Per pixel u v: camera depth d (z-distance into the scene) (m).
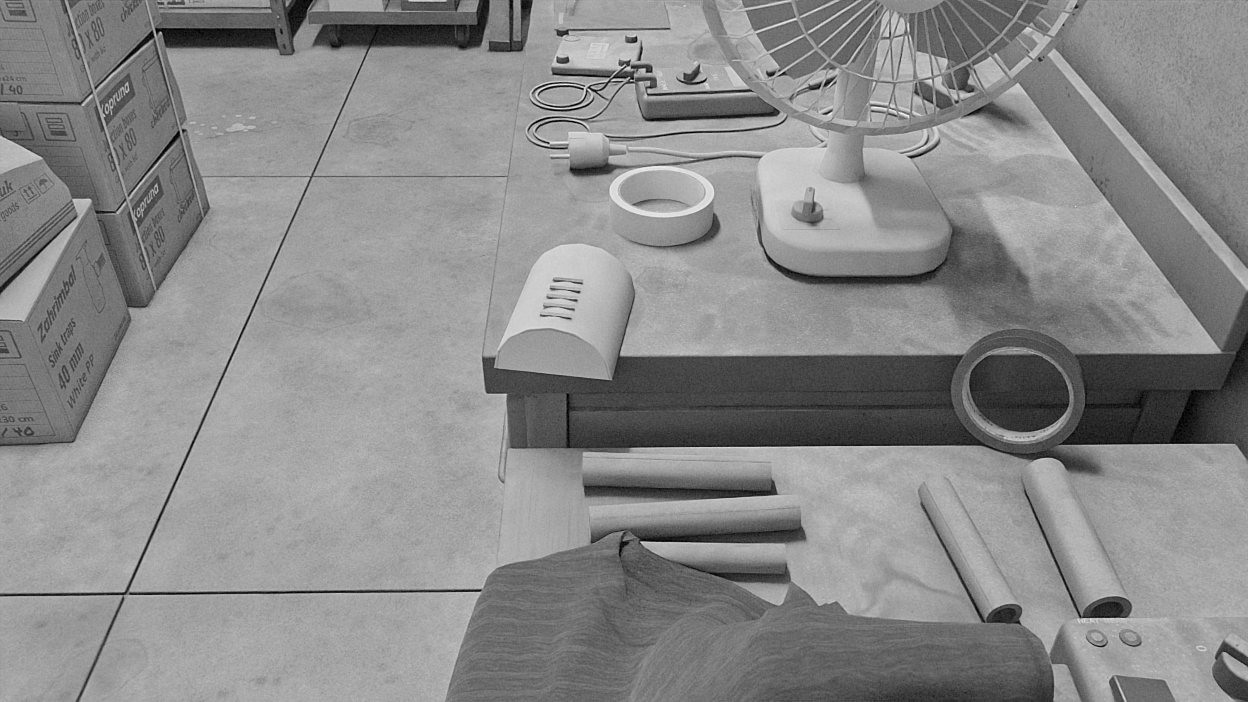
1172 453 0.849
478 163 2.933
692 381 0.861
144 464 1.981
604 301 0.845
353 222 2.677
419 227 2.661
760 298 0.908
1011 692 0.471
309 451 2.014
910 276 0.937
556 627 0.699
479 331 2.320
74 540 1.832
